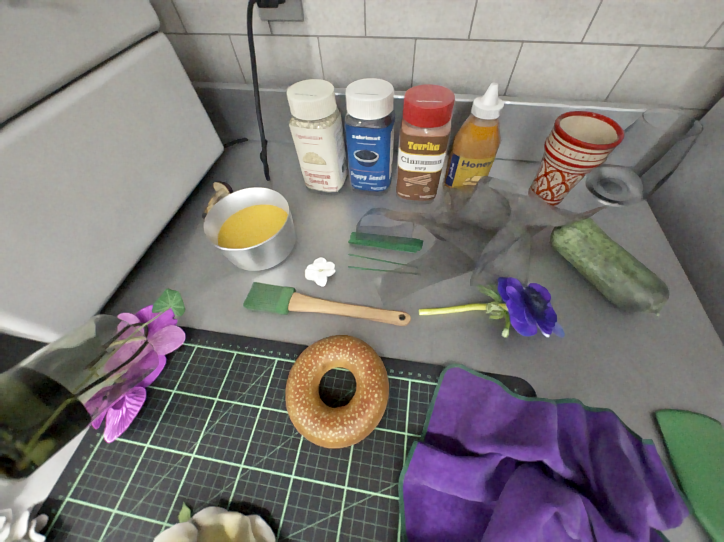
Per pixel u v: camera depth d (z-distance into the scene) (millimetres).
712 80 381
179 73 386
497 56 404
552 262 372
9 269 243
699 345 304
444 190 458
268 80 491
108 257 325
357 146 386
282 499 240
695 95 398
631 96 414
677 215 410
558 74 408
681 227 402
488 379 284
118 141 319
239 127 540
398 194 437
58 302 282
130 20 314
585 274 341
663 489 224
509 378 289
